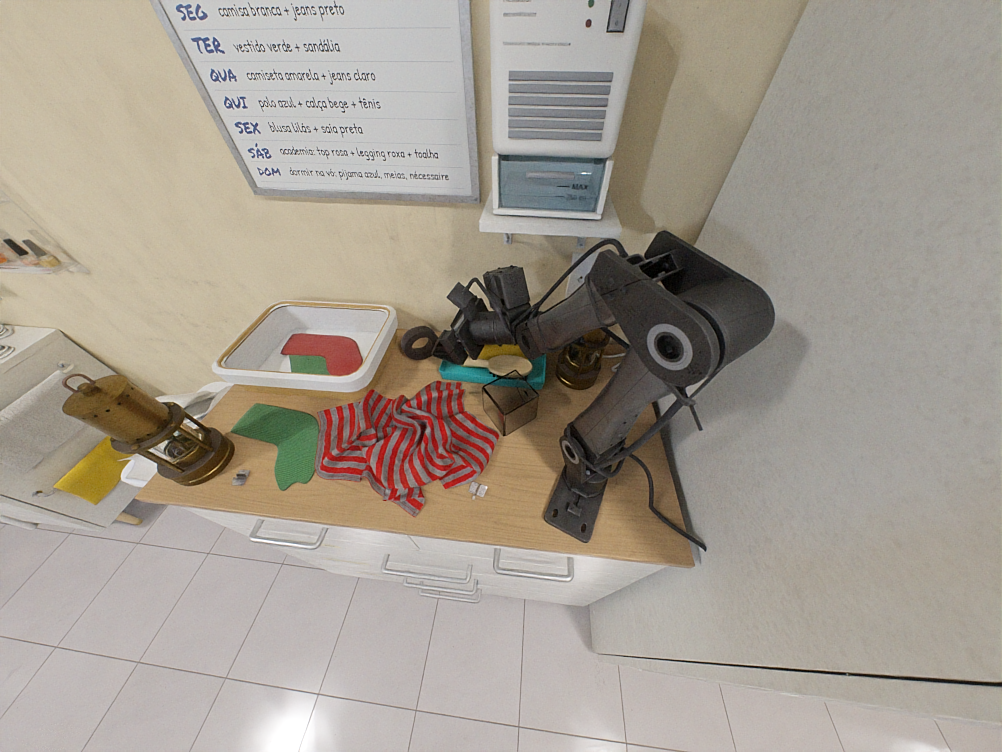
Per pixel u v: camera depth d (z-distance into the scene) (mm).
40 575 1156
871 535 251
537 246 622
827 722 911
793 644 312
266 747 879
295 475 537
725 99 433
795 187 354
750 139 437
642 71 422
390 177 545
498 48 312
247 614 1084
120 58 468
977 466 195
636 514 498
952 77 221
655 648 597
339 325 786
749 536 383
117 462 1117
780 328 361
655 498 515
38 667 985
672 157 490
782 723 911
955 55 220
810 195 333
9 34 459
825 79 324
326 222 631
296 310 766
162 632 1049
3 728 895
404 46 420
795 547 319
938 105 228
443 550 606
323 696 950
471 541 477
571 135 355
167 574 1163
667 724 912
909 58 248
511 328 499
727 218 477
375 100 467
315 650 1022
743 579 387
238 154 539
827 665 277
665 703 941
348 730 903
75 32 450
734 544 408
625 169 509
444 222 606
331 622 1071
